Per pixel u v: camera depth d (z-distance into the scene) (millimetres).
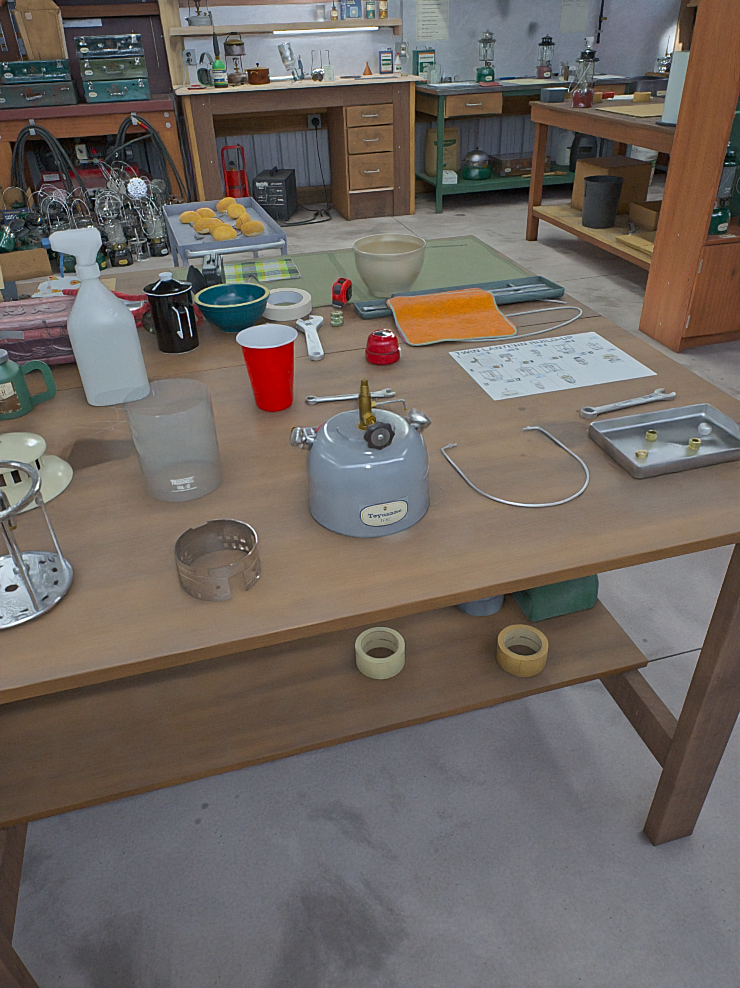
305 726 1352
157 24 5405
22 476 944
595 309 3923
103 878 1394
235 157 6090
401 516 858
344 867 1396
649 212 4291
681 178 3157
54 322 1267
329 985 1226
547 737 1629
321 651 1511
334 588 787
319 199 6416
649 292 3514
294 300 1559
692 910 1307
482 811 1483
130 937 1302
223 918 1324
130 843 1452
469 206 6108
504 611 1593
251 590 789
